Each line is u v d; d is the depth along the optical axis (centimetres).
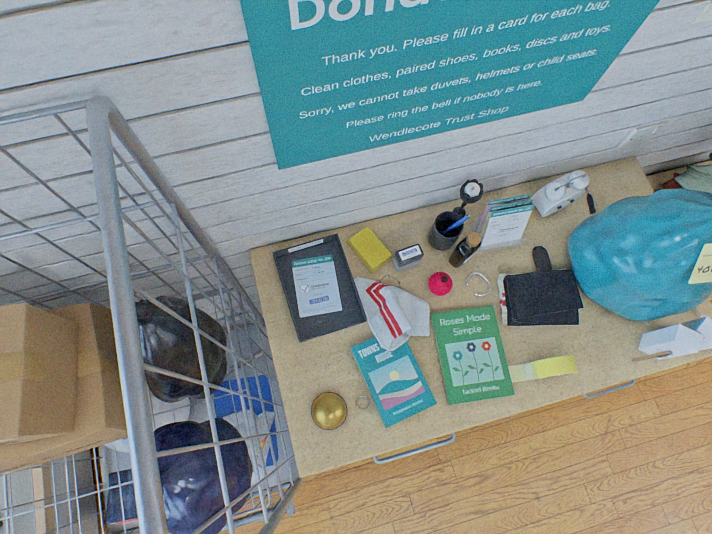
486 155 110.7
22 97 59.7
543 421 202.0
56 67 56.9
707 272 97.5
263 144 82.9
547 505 192.3
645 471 197.1
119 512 161.8
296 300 120.4
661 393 206.8
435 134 93.6
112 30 54.3
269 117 74.9
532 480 194.9
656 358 109.3
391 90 76.8
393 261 123.0
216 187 92.0
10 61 54.5
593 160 131.8
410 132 90.4
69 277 111.9
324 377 115.3
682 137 133.6
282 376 115.1
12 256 95.7
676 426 202.8
